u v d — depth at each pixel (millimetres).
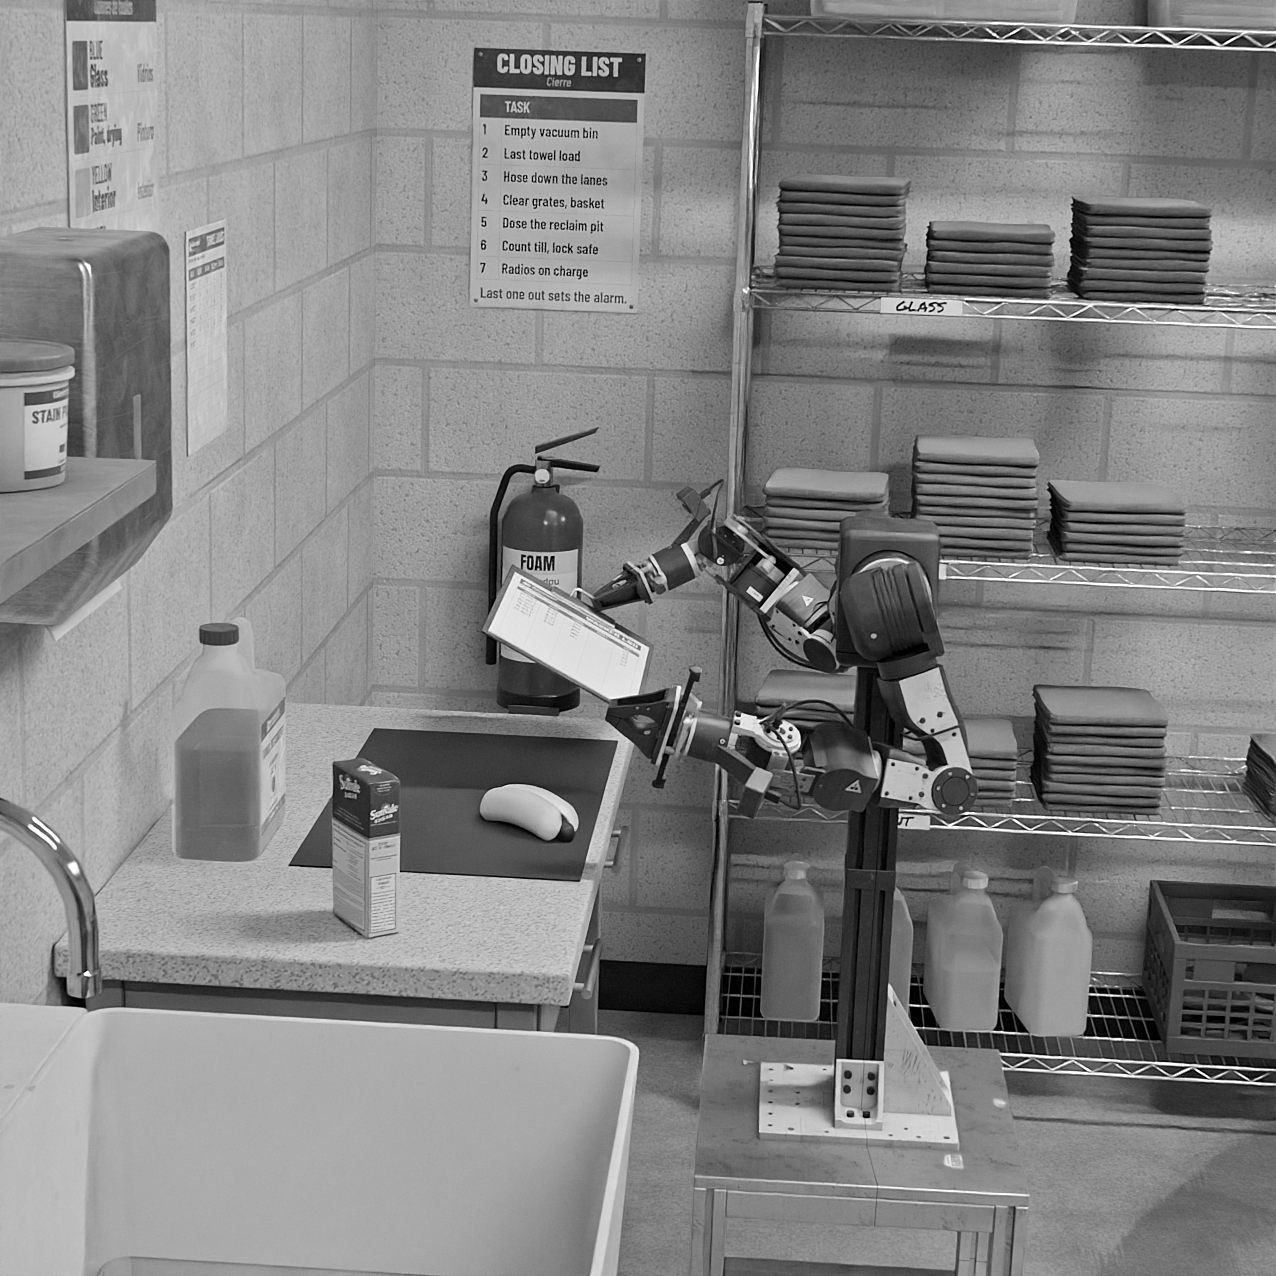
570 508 4439
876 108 4367
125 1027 2392
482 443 4553
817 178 4080
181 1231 2425
